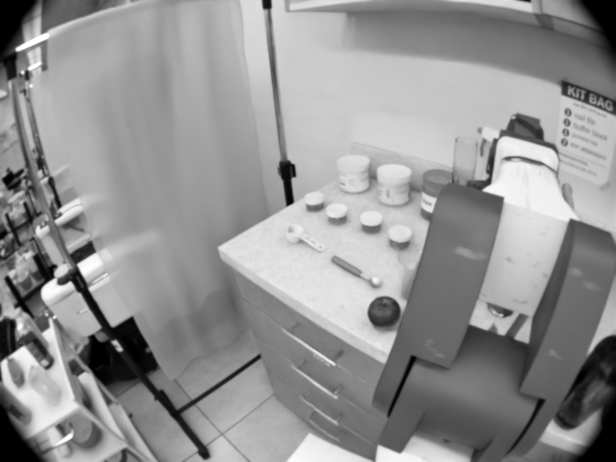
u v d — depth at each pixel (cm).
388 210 87.0
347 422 84.0
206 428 120.5
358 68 90.0
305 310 62.2
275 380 109.7
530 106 59.8
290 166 113.0
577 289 9.2
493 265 14.4
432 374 12.7
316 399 90.8
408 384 13.1
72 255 137.9
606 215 53.7
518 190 14.1
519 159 19.3
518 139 26.6
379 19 76.3
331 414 89.2
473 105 71.3
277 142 132.4
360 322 56.3
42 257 158.2
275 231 83.1
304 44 98.6
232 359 154.6
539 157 20.2
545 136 60.2
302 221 86.0
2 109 479.7
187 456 107.1
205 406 130.7
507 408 10.5
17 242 214.8
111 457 80.2
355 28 83.0
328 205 91.8
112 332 83.3
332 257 70.5
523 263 13.3
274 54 92.5
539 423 9.3
